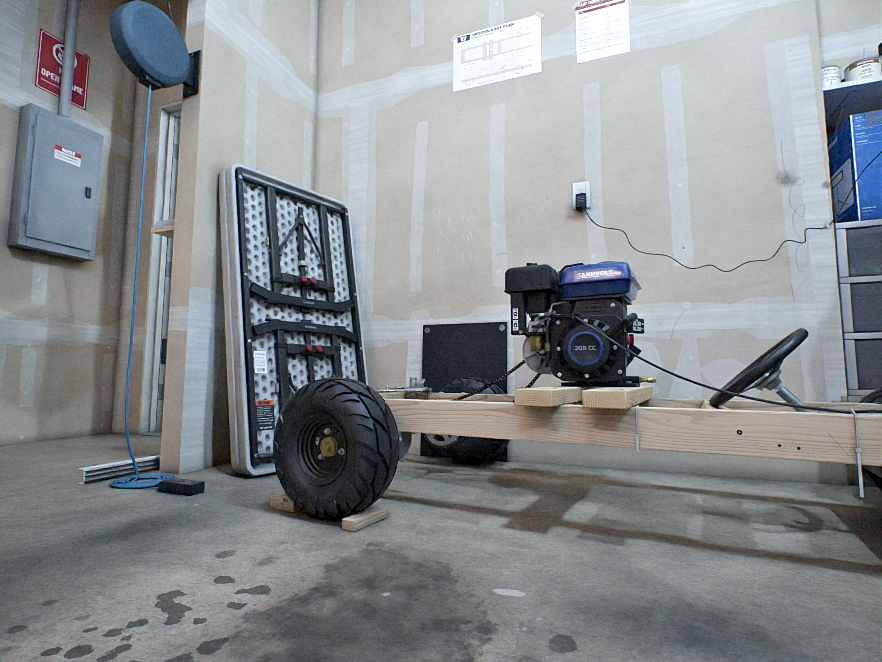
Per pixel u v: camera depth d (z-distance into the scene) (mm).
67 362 2676
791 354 1661
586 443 1072
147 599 755
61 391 2643
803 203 1689
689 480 1630
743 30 1813
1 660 593
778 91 1751
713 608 732
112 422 2896
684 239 1821
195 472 1733
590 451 1874
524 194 2071
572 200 1992
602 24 2013
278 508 1257
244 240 1807
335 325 2123
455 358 2106
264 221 1939
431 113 2279
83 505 1293
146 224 2950
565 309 1395
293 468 1200
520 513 1233
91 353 2797
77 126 2674
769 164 1739
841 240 1671
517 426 1154
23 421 2472
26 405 2487
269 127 2196
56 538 1033
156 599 755
